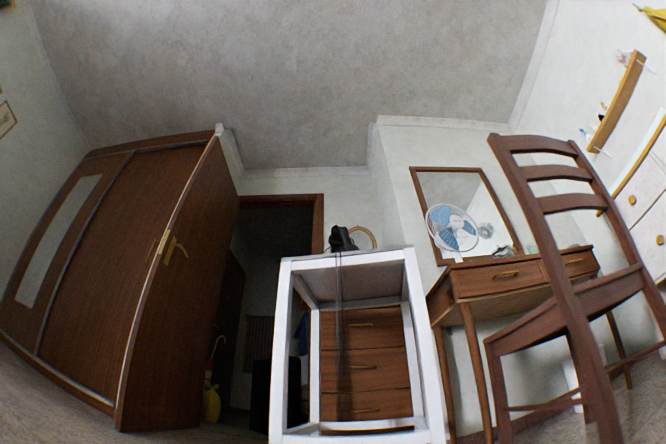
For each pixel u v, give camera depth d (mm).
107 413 703
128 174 1953
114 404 731
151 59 1652
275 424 548
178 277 1302
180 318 1266
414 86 2043
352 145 2521
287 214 3299
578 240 1396
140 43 1517
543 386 832
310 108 2196
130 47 1517
